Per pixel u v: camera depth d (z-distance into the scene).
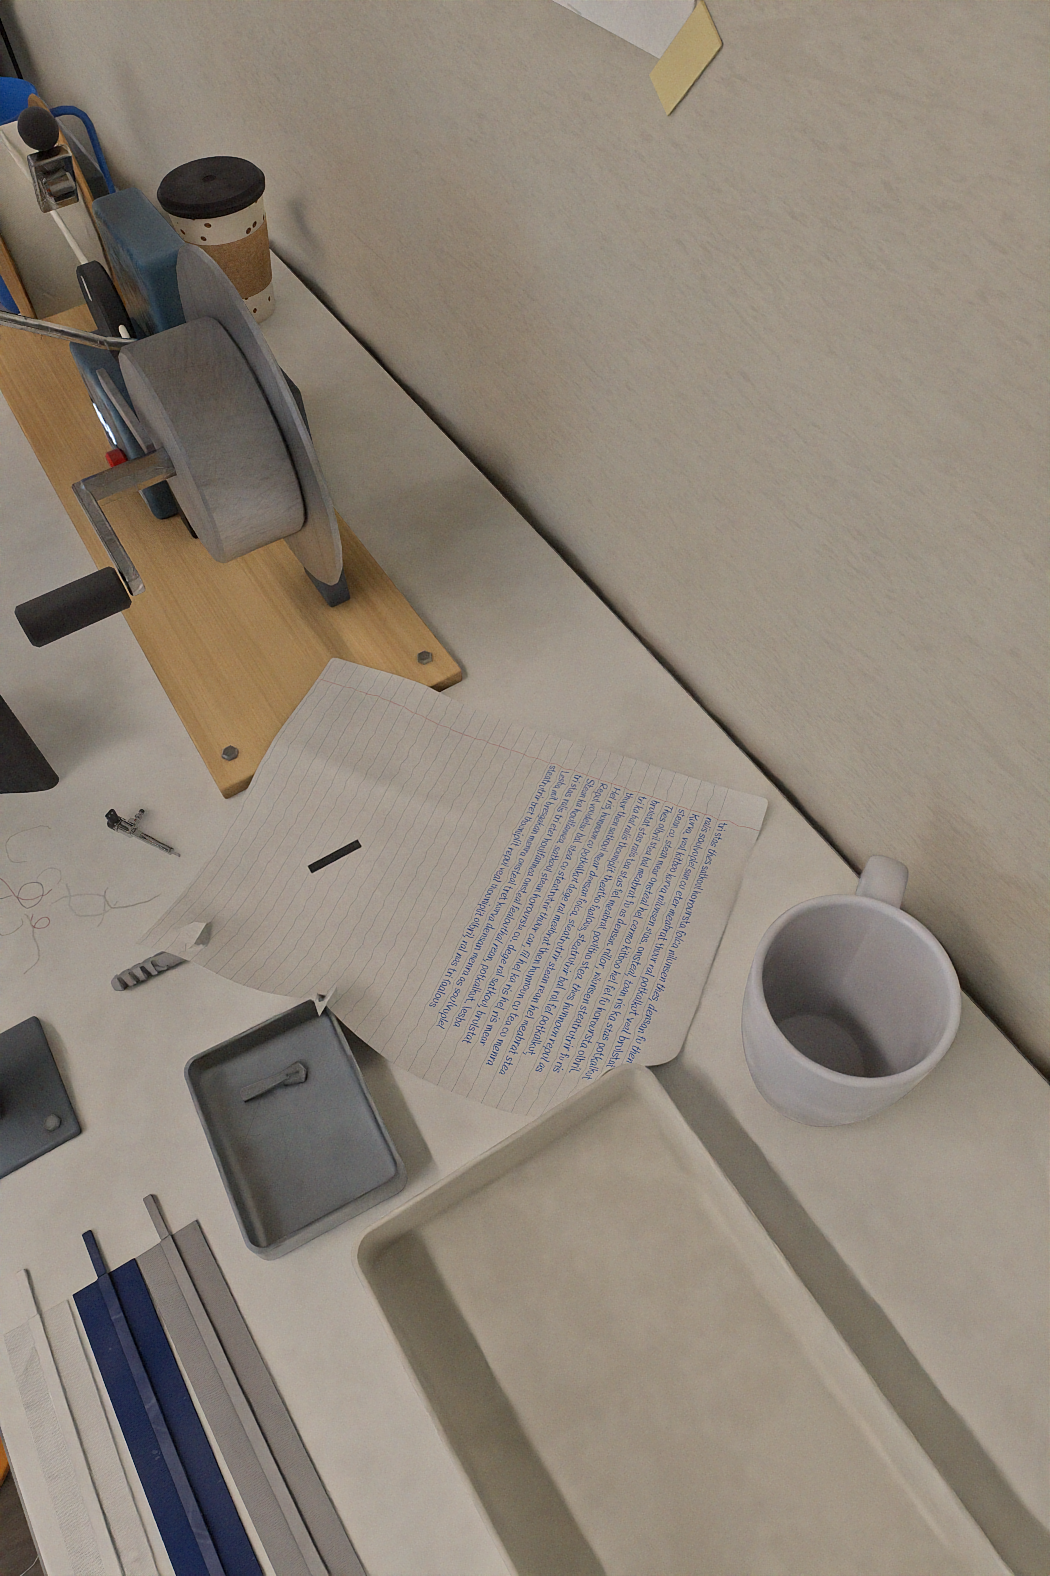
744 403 0.479
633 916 0.559
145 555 0.710
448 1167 0.490
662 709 0.636
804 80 0.362
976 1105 0.497
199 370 0.510
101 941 0.562
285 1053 0.521
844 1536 0.402
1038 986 0.492
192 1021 0.535
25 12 1.456
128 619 0.678
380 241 0.752
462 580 0.703
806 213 0.391
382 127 0.662
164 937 0.544
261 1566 0.405
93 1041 0.530
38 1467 0.426
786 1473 0.415
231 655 0.657
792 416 0.455
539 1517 0.409
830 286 0.399
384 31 0.601
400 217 0.703
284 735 0.615
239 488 0.526
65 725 0.646
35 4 1.375
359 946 0.555
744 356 0.463
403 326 0.790
